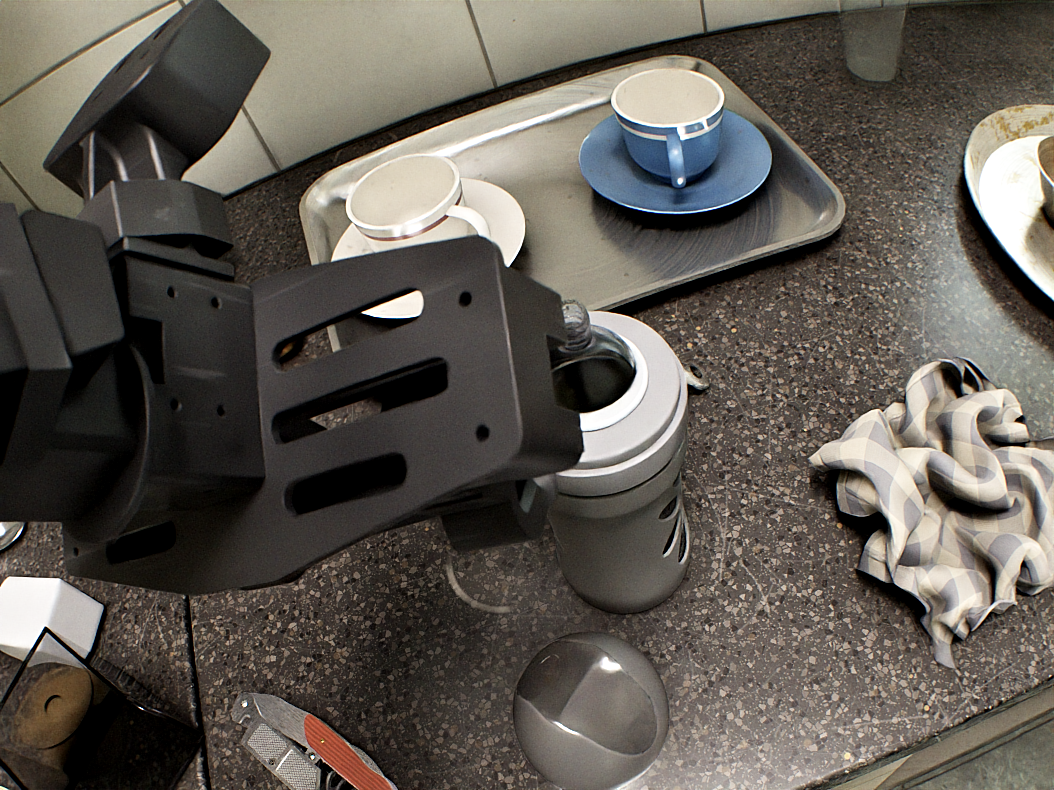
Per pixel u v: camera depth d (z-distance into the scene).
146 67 0.139
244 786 0.430
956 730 0.359
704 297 0.475
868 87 0.522
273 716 0.430
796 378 0.437
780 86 0.542
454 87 0.609
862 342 0.435
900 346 0.427
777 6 0.567
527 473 0.158
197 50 0.147
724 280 0.476
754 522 0.412
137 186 0.145
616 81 0.565
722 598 0.401
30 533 0.554
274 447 0.169
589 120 0.570
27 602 0.463
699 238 0.493
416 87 0.602
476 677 0.420
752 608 0.395
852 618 0.378
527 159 0.566
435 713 0.418
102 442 0.135
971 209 0.451
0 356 0.106
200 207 0.157
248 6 0.495
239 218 0.633
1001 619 0.354
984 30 0.527
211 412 0.160
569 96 0.571
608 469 0.287
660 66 0.559
